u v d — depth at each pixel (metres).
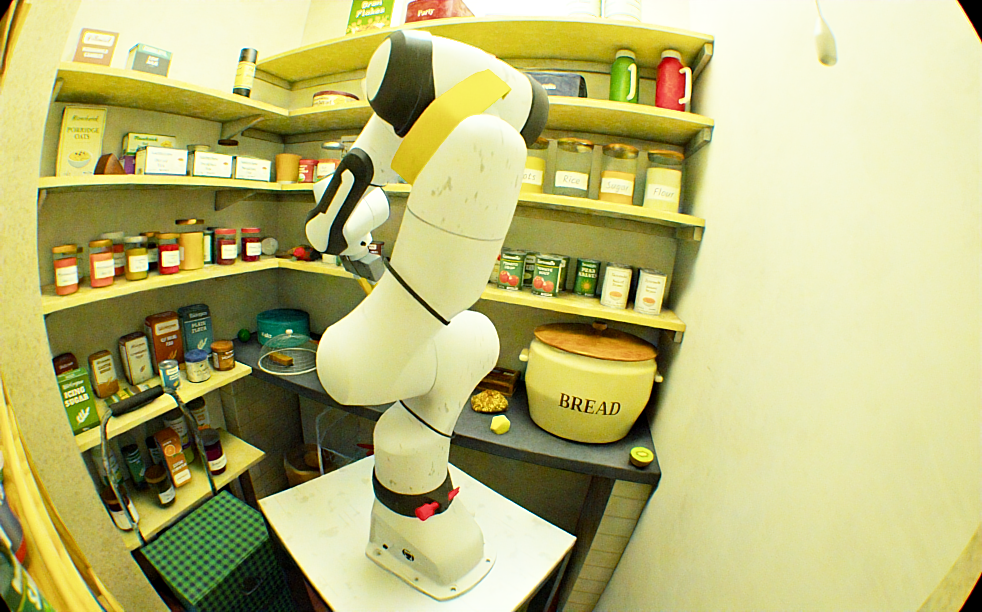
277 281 1.513
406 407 0.482
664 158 0.853
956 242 0.108
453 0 0.854
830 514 0.211
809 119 0.324
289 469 1.333
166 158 0.684
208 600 0.480
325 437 1.624
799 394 0.329
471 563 0.465
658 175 0.857
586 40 0.849
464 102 0.306
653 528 0.722
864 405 0.211
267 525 0.528
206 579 0.515
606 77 0.998
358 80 1.222
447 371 0.442
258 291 1.408
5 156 0.144
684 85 0.787
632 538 0.857
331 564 0.446
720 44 0.631
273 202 1.397
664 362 1.004
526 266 1.086
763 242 0.478
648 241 1.073
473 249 0.343
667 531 0.631
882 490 0.154
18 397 0.205
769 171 0.457
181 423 0.955
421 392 0.439
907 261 0.171
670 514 0.648
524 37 0.889
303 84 1.266
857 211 0.245
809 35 0.275
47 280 0.519
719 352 0.611
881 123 0.185
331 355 0.371
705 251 0.772
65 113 0.407
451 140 0.302
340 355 0.368
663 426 0.878
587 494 1.276
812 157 0.329
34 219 0.222
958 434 0.088
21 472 0.067
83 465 0.310
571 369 0.859
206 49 0.845
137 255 0.662
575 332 0.959
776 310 0.420
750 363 0.477
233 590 0.559
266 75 1.134
